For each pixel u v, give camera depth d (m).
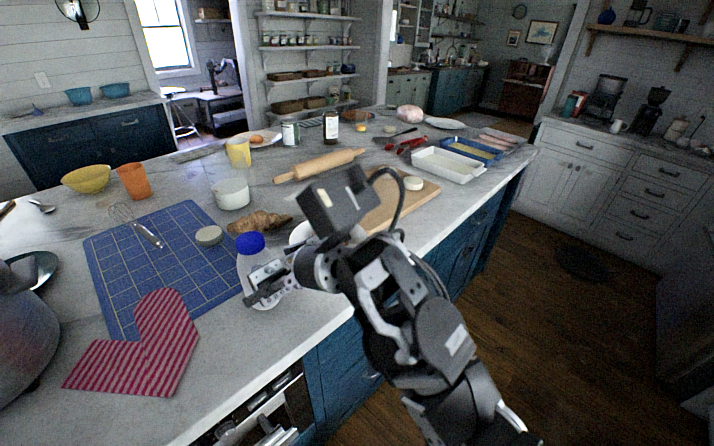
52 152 1.707
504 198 1.570
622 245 2.001
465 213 0.823
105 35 1.961
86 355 0.409
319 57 3.519
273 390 0.513
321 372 0.654
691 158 1.495
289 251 0.419
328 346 0.613
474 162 1.045
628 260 2.061
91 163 1.917
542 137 2.116
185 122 4.423
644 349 1.423
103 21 1.911
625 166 1.794
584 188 2.053
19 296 0.354
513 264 1.996
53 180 1.781
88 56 1.945
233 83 4.699
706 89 1.657
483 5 5.506
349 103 3.916
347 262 0.258
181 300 0.512
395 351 0.252
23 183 1.974
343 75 3.604
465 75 5.299
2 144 1.785
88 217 0.726
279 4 2.677
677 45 1.672
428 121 1.569
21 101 1.769
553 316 1.619
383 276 0.241
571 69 2.201
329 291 0.302
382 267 0.245
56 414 0.337
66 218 0.717
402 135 1.377
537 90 5.213
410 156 1.154
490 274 1.905
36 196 0.810
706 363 1.042
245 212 0.773
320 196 0.228
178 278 0.560
